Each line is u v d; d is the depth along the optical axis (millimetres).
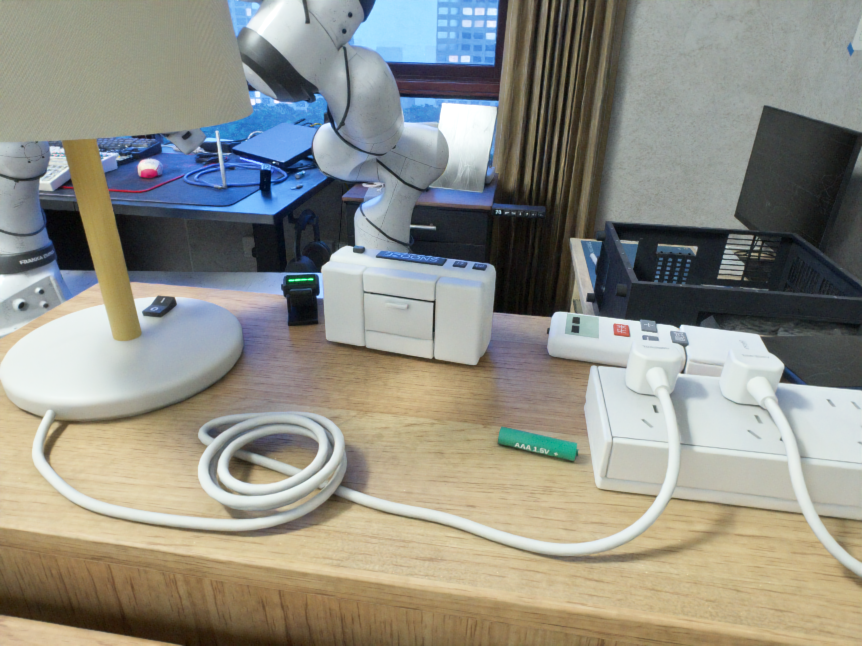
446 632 260
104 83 252
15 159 999
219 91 300
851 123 1472
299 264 1531
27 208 1093
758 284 1299
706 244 1277
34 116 243
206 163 1827
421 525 274
